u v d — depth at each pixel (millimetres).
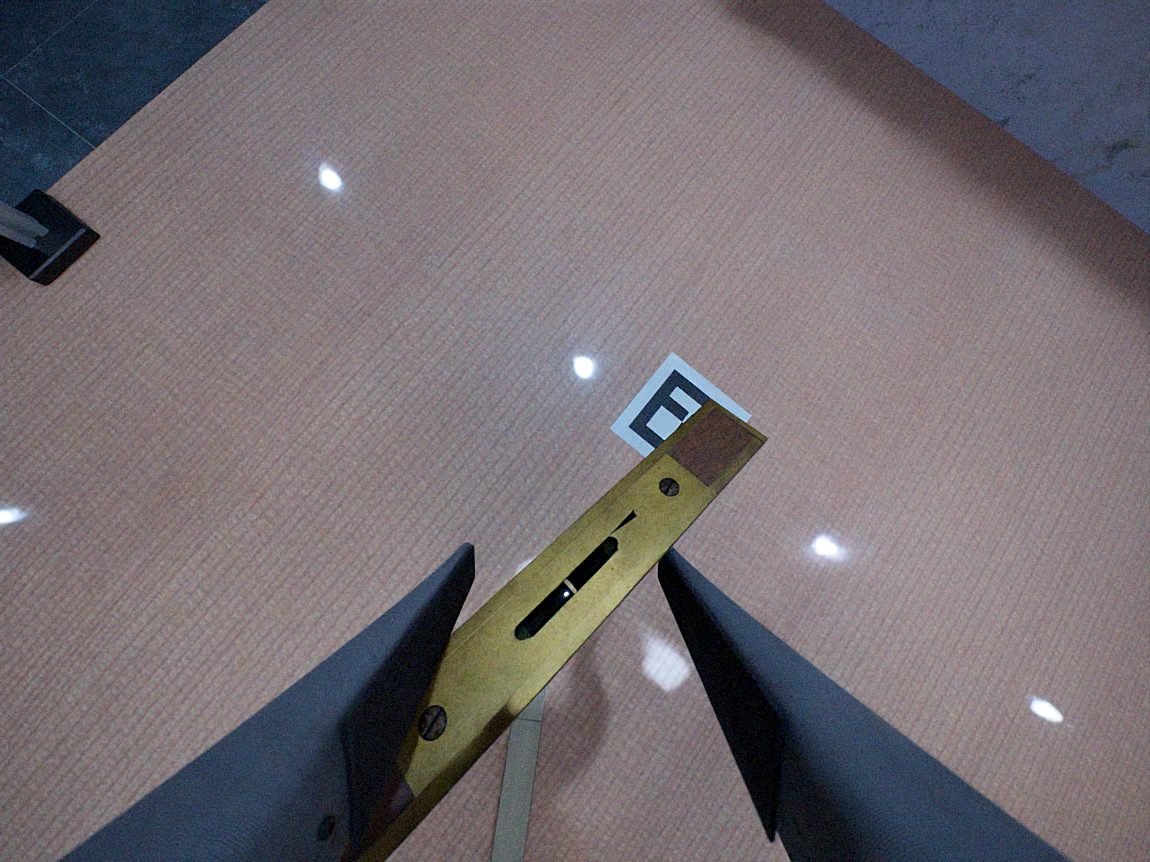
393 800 89
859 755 51
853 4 369
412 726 97
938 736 288
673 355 317
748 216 340
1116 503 324
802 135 356
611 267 325
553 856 261
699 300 326
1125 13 282
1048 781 288
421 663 86
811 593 297
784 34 371
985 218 356
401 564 281
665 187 339
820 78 366
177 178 312
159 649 263
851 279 338
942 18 341
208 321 297
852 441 317
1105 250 360
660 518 130
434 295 311
